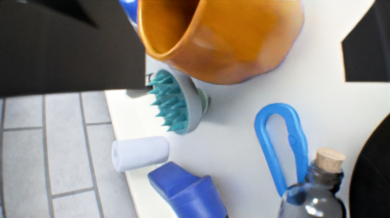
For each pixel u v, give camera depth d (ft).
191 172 0.825
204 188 0.600
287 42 0.382
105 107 1.234
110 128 1.161
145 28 0.455
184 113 0.622
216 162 0.700
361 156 0.318
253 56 0.355
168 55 0.348
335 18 0.383
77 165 0.938
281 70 0.494
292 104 0.475
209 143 0.726
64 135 0.993
